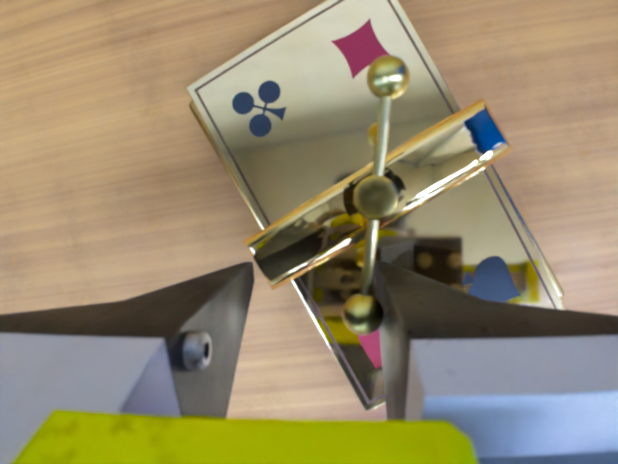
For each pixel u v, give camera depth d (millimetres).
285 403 164
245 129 137
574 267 148
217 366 86
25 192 170
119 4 159
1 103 169
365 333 91
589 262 147
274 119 136
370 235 91
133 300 82
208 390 80
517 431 50
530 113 145
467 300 79
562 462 50
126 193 165
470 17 145
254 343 164
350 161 134
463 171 108
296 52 133
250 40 155
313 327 161
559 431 50
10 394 50
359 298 91
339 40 131
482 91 147
